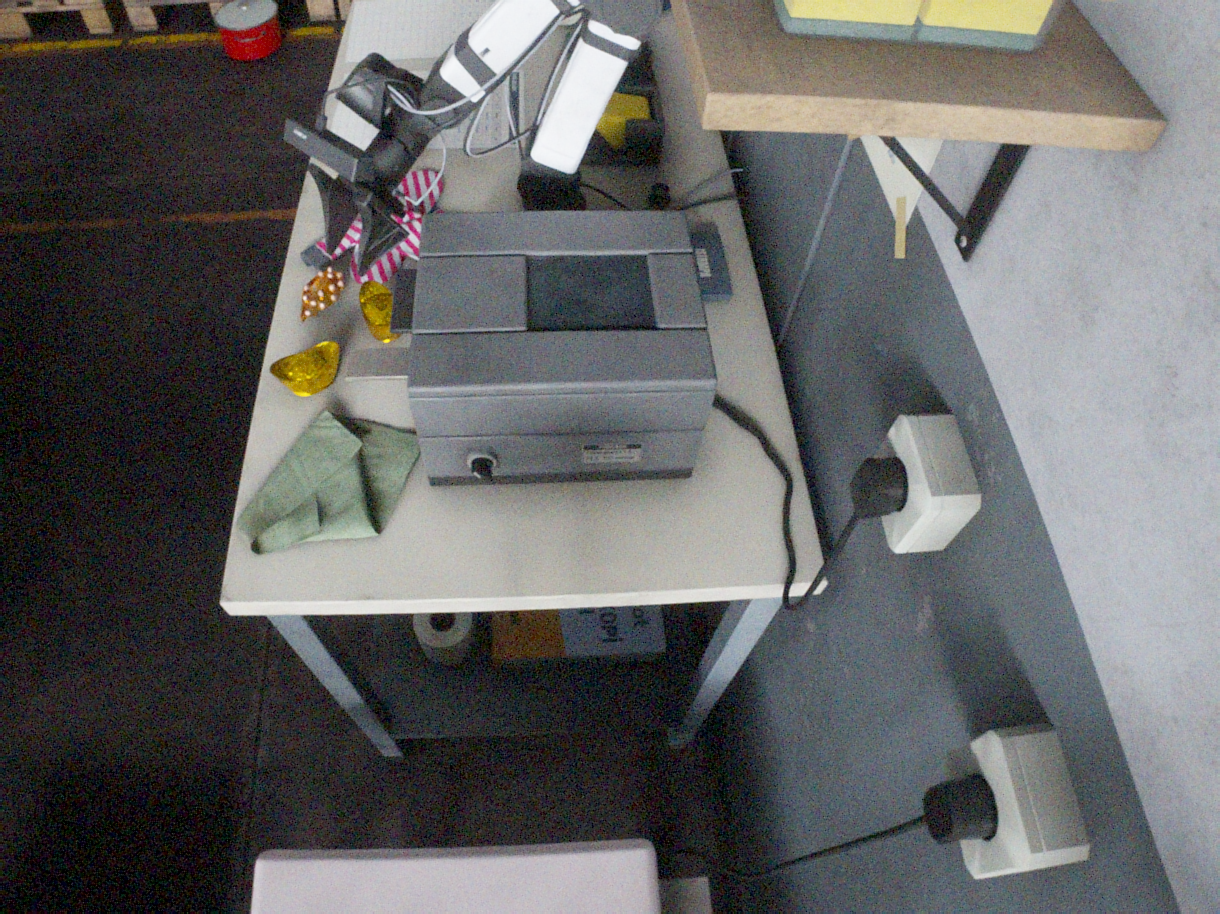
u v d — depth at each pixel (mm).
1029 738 470
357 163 833
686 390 751
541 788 1491
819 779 911
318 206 1099
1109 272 423
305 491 847
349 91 889
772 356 993
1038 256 489
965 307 584
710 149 1213
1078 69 389
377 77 872
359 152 849
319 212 1093
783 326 1031
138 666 1559
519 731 1360
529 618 1418
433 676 1403
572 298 950
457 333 755
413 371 727
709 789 1506
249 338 2048
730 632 1013
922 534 600
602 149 1172
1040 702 491
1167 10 365
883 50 381
